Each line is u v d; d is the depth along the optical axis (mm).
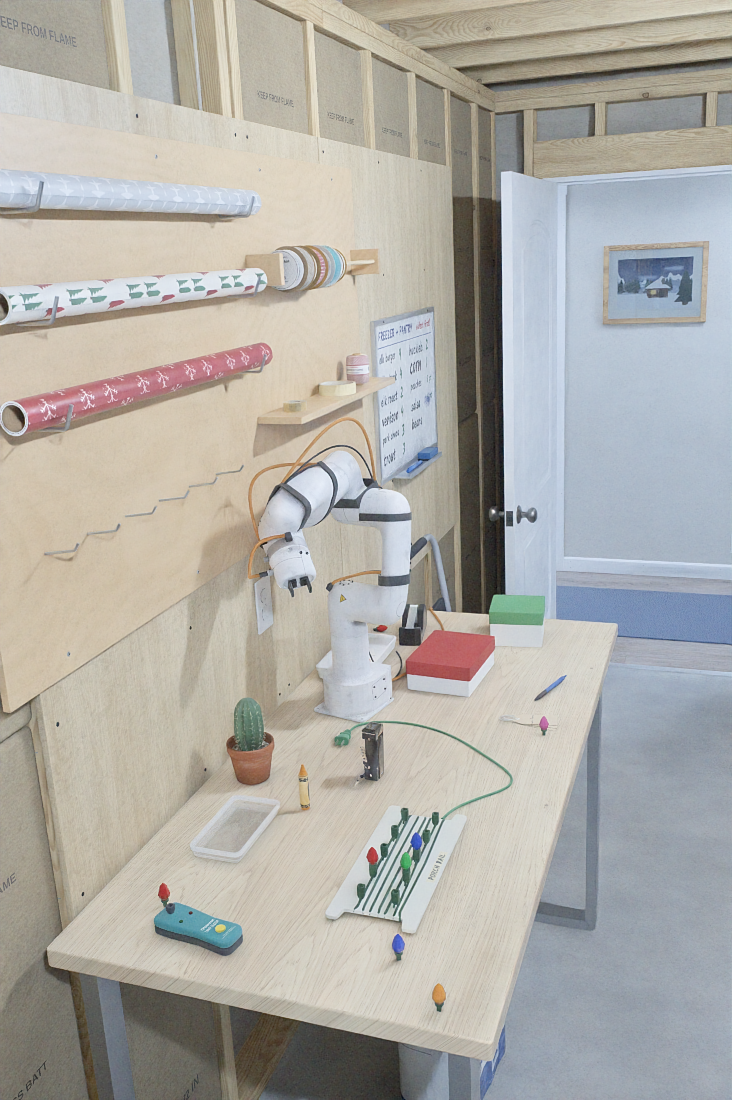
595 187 5249
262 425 2089
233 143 1937
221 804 1843
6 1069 1468
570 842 3225
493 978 1371
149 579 1703
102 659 1605
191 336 1796
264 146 2064
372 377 2604
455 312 3655
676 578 5647
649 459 5548
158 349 1694
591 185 5252
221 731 2008
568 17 2890
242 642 2078
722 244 5128
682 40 3168
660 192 5155
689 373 5355
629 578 5687
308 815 1792
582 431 5625
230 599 2017
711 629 4875
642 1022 2471
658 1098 2251
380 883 1572
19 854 1472
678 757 3714
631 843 3203
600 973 2643
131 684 1689
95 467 1541
